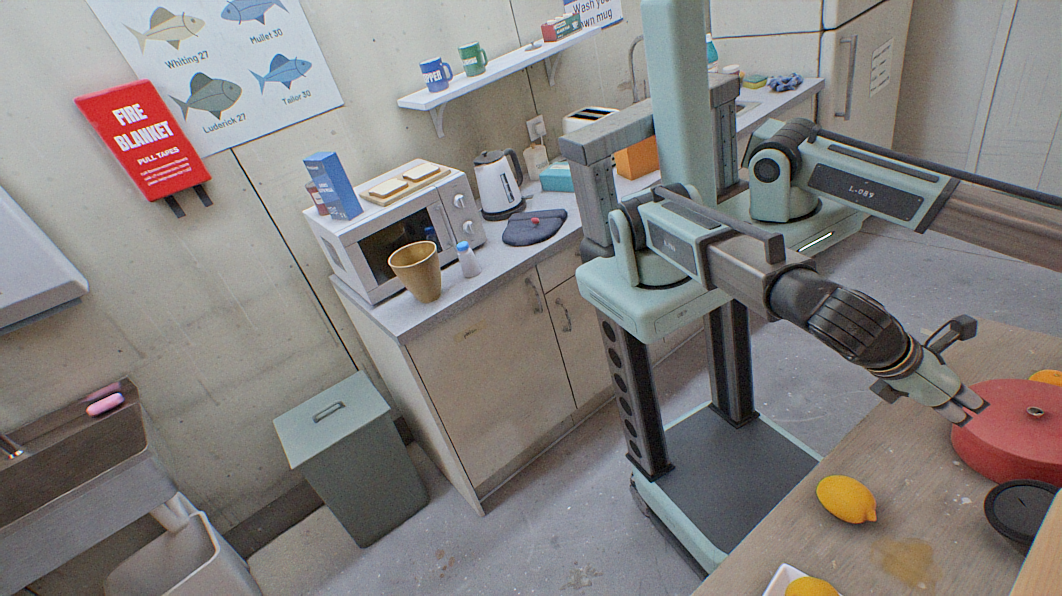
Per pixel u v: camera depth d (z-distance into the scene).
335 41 1.886
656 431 1.723
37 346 1.717
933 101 2.890
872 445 1.178
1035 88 2.599
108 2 1.565
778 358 2.465
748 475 1.739
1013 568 0.954
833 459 1.172
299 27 1.815
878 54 2.602
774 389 2.331
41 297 1.581
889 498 1.083
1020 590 0.643
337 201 1.719
